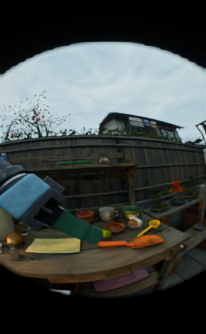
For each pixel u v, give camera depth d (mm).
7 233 275
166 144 1245
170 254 278
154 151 1162
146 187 1053
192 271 318
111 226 500
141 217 588
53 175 852
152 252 239
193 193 867
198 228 617
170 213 634
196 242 461
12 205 55
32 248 243
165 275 248
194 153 1423
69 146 902
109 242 309
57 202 87
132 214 550
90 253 269
